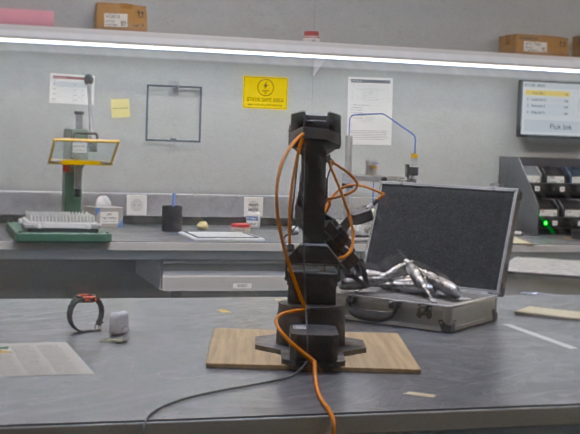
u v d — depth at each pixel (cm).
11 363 204.3
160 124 507.9
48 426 164.4
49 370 199.6
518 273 349.8
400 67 537.3
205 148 514.2
